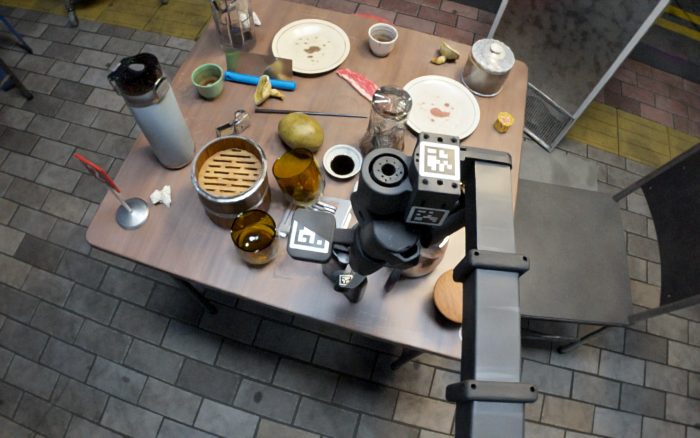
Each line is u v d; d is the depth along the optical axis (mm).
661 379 1465
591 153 1868
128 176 836
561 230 1163
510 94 987
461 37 2102
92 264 1512
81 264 1508
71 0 2080
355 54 1003
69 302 1448
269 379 1401
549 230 1161
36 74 1861
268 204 812
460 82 989
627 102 2021
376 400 1395
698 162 939
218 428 1323
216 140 742
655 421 1400
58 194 1616
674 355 1506
